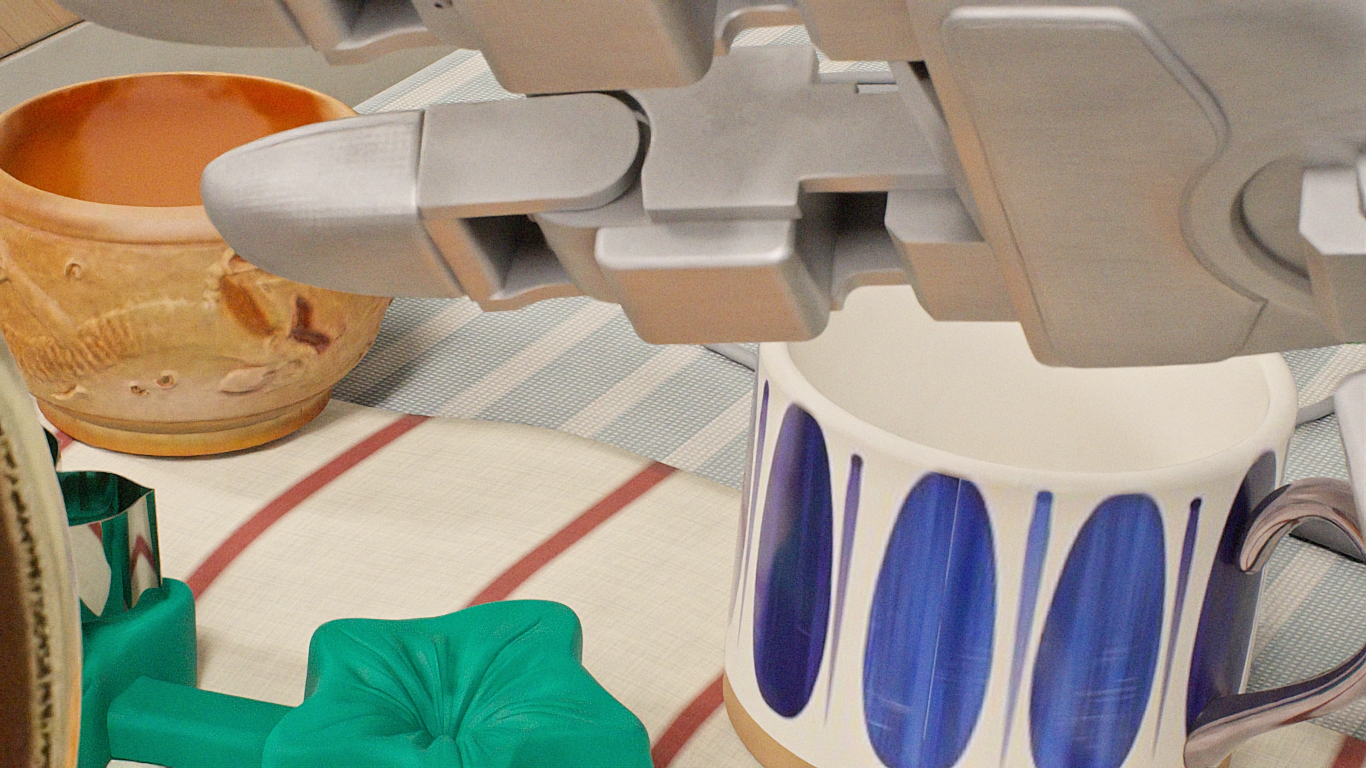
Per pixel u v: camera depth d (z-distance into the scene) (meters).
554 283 0.445
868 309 0.642
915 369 0.654
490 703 0.608
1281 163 0.370
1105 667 0.586
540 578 0.678
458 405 0.741
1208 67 0.358
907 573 0.582
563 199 0.423
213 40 0.397
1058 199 0.383
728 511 0.705
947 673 0.587
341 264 0.440
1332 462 0.742
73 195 0.748
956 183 0.400
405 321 0.775
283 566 0.676
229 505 0.696
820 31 0.375
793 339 0.431
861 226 0.437
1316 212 0.367
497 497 0.704
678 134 0.423
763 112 0.421
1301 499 0.577
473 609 0.629
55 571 0.390
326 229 0.435
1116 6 0.353
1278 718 0.593
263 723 0.610
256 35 0.394
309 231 0.437
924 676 0.588
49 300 0.682
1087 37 0.355
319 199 0.435
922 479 0.574
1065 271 0.397
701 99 0.424
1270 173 0.372
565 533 0.694
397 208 0.431
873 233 0.436
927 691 0.589
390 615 0.663
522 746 0.591
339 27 0.396
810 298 0.425
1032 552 0.575
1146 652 0.588
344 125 0.437
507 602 0.632
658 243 0.421
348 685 0.604
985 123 0.372
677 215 0.420
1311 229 0.366
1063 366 0.422
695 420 0.741
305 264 0.443
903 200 0.414
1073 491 0.570
